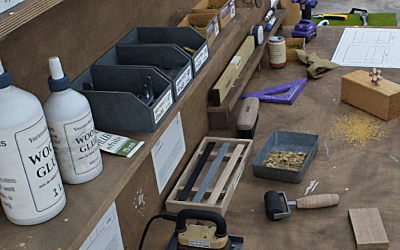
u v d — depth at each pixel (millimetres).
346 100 1928
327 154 1668
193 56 1187
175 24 1530
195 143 1747
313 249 1320
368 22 2889
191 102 1694
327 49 2370
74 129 851
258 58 2138
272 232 1390
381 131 1748
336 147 1696
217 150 1745
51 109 842
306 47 2413
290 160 1650
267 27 2375
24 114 745
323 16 2989
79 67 1091
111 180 892
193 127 1722
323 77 2134
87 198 855
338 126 1804
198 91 1748
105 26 1179
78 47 1084
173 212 1498
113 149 965
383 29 2500
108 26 1191
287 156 1677
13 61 901
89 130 871
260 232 1395
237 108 1989
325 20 2871
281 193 1488
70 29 1054
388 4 3108
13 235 794
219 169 1651
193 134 1725
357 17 2971
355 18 2961
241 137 1804
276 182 1573
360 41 2405
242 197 1530
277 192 1479
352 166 1600
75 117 845
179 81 1117
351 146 1692
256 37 2230
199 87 1755
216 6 1544
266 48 2258
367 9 3070
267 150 1693
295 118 1880
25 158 762
